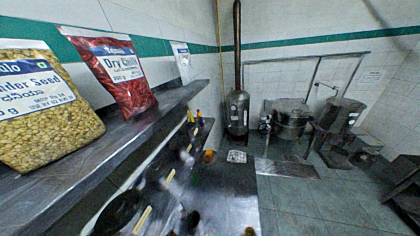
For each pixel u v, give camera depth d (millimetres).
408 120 1550
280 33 1700
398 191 1227
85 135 252
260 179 1752
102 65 280
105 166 211
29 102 187
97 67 273
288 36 1701
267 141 1922
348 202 1414
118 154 232
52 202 153
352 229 1209
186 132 700
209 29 1553
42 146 200
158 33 641
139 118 353
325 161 1883
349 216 1300
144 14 551
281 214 1365
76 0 329
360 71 1758
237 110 1898
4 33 232
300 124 1641
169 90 626
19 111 179
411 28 1432
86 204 359
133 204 344
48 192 166
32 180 186
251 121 2631
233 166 1095
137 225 336
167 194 468
